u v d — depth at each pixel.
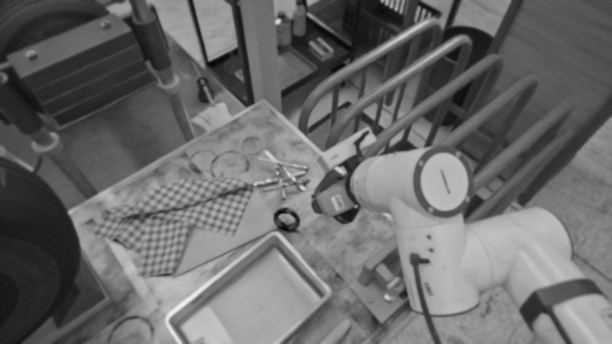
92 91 0.921
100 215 0.892
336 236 0.857
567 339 0.369
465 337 1.492
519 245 0.451
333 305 0.775
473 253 0.445
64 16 1.246
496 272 0.446
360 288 0.783
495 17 2.594
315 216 0.885
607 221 1.759
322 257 0.830
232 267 0.755
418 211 0.439
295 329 0.722
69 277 0.655
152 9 0.986
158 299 0.785
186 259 0.826
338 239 0.853
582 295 0.399
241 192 0.915
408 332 1.503
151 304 0.779
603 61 1.241
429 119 2.077
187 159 0.977
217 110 1.524
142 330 0.752
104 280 0.807
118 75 0.937
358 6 1.828
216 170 0.958
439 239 0.436
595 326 0.380
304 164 0.966
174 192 0.877
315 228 0.868
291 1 2.720
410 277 0.461
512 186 1.143
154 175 0.951
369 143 0.584
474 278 0.443
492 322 1.522
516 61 1.462
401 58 1.895
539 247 0.443
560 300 0.400
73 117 0.932
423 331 1.505
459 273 0.439
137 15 0.931
